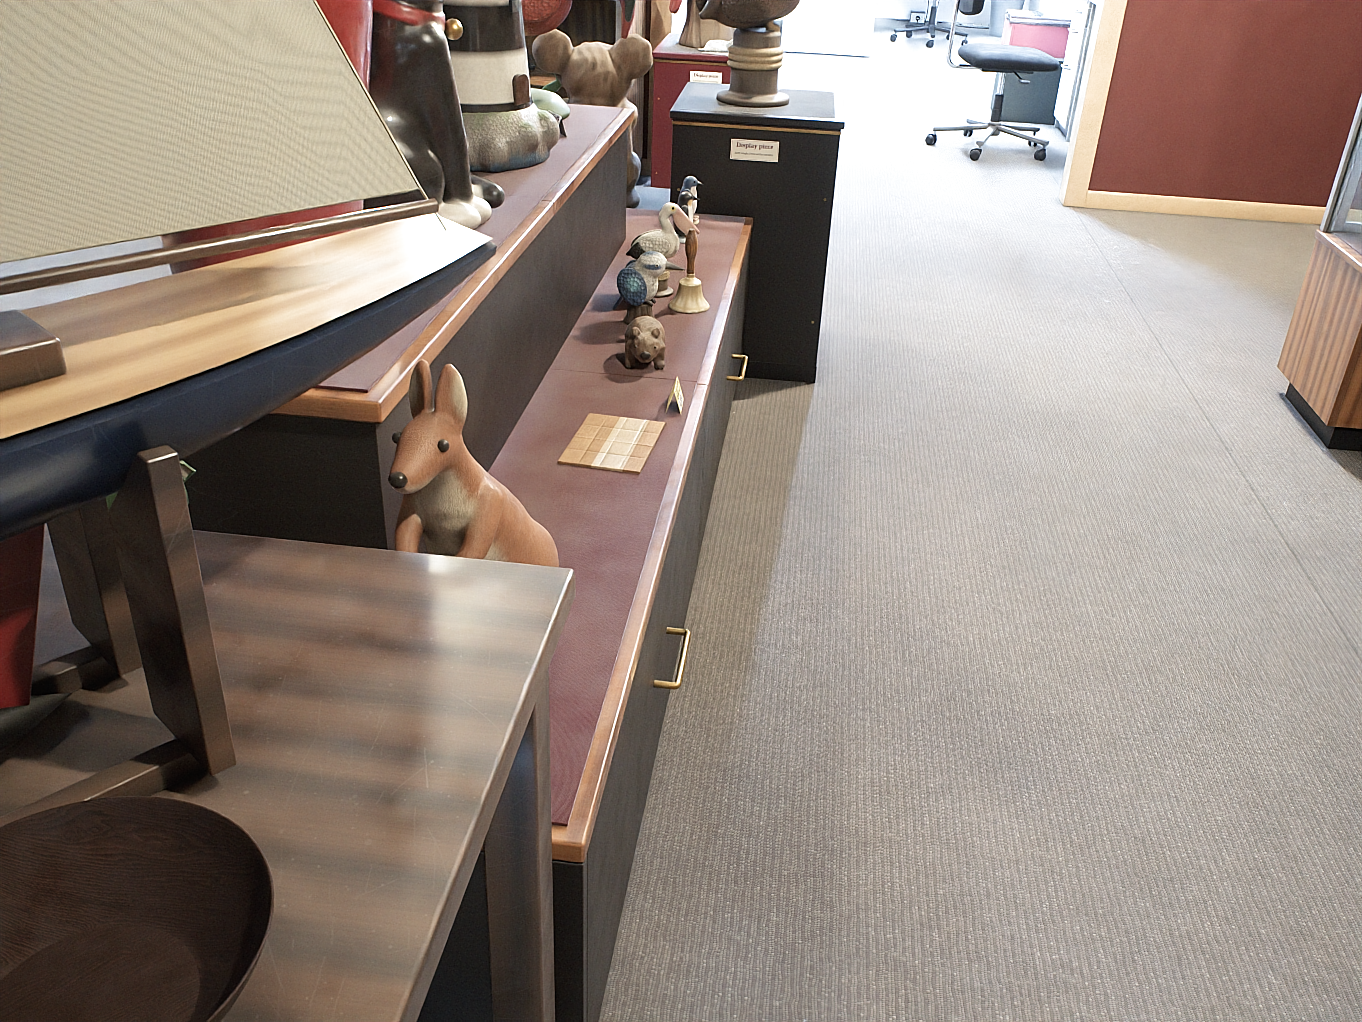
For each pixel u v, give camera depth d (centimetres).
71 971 56.5
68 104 53.8
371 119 64.4
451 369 104.9
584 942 116.2
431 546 116.8
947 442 294.3
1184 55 473.2
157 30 54.7
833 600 229.5
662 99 449.7
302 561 89.5
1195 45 470.9
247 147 60.5
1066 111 621.8
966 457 287.3
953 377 331.7
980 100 723.4
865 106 689.5
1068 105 618.2
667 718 196.2
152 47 54.9
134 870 59.8
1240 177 492.9
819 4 845.7
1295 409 322.1
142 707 73.9
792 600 228.9
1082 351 353.9
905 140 610.3
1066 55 638.1
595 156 223.5
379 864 63.5
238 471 128.5
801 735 193.8
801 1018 146.6
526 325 186.4
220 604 84.1
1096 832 177.2
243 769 69.4
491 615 84.3
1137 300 398.3
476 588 87.3
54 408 56.4
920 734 195.3
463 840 65.3
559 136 232.8
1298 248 463.1
